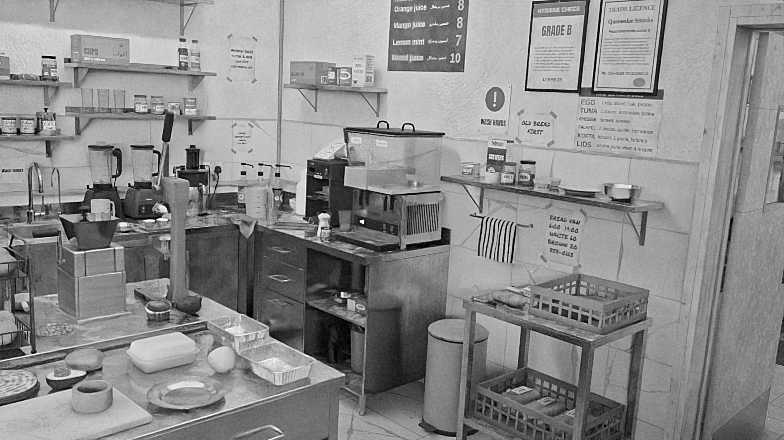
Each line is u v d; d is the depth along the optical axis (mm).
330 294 4157
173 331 2391
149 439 1713
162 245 2619
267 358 2211
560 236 3457
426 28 3993
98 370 2066
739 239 3049
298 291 4073
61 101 4077
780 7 2647
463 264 3943
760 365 3605
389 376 3828
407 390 4142
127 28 4268
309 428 2080
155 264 3985
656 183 3075
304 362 2134
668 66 2992
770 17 2675
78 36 3929
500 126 3667
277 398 1969
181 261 2599
